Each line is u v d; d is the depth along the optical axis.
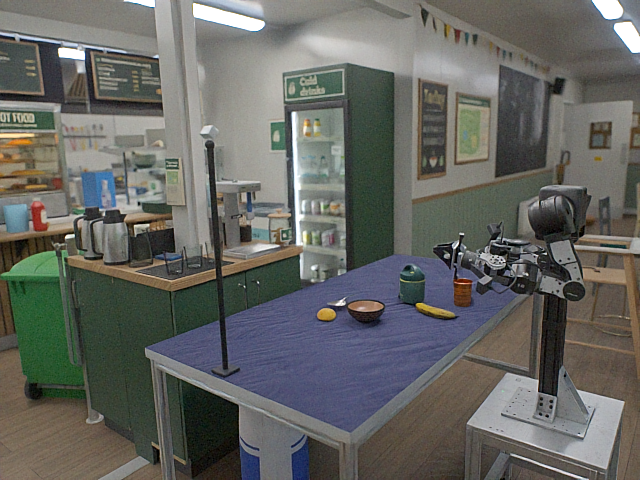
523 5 3.984
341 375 1.397
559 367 1.582
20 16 3.821
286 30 4.445
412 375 1.385
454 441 2.292
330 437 1.172
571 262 1.356
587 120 8.461
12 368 3.216
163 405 1.675
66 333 2.606
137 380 2.142
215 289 2.032
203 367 1.474
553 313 1.562
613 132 8.269
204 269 1.986
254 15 4.052
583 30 4.960
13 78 3.831
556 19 4.477
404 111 3.870
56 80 4.161
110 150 4.434
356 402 1.248
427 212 4.211
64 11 3.784
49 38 4.054
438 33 4.058
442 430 2.383
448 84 4.265
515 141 6.002
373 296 2.120
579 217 1.445
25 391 2.720
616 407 1.674
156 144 4.625
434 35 4.003
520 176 6.339
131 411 2.225
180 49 2.098
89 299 2.290
